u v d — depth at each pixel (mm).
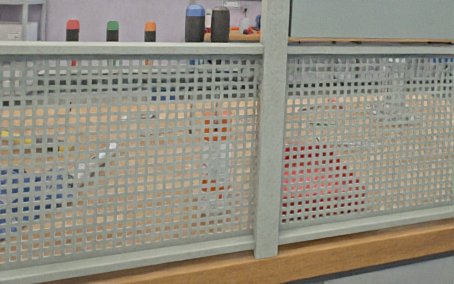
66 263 435
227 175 489
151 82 471
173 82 479
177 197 472
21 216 422
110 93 444
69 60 430
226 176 489
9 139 416
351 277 631
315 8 496
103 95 442
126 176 453
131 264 445
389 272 653
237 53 473
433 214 572
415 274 669
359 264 530
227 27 511
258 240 485
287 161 513
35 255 475
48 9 3413
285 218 516
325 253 514
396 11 533
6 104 3153
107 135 445
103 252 449
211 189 573
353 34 514
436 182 588
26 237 508
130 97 451
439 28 556
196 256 468
